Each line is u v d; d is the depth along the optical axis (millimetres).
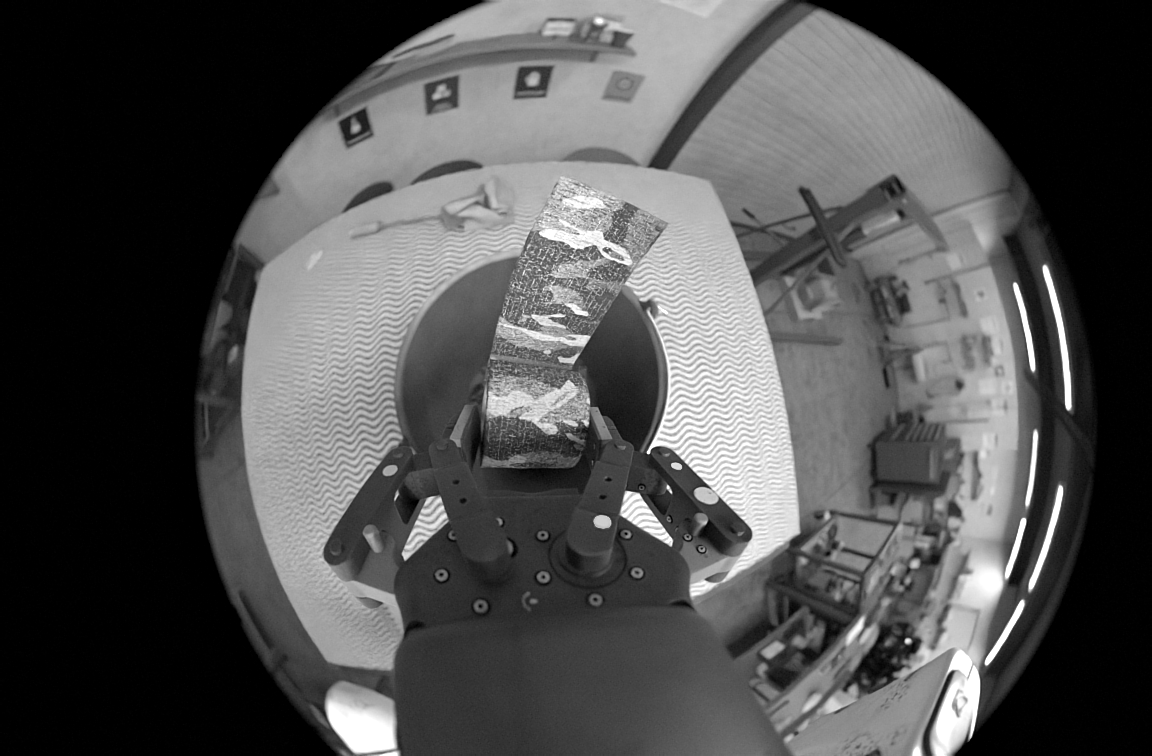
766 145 960
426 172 625
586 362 511
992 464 2850
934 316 2274
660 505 119
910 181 908
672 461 117
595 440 128
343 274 309
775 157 1064
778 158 1070
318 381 299
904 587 3349
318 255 248
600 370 478
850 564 2511
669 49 355
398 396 200
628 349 365
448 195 408
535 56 288
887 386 3049
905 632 1667
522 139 751
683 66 460
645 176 615
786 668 1751
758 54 301
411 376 223
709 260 675
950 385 2314
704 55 382
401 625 333
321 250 249
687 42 308
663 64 448
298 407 269
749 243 1989
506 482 350
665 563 71
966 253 1367
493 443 112
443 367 308
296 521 242
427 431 249
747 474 686
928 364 2595
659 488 123
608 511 77
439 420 296
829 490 2246
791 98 545
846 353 2488
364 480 352
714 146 996
